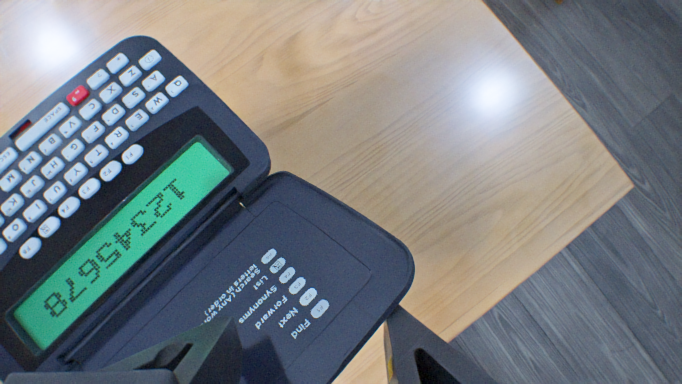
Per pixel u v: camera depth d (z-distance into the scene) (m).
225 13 0.391
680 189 1.150
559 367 1.073
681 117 1.183
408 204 0.365
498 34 0.390
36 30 0.387
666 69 1.206
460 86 0.382
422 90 0.381
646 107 1.186
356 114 0.377
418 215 0.364
